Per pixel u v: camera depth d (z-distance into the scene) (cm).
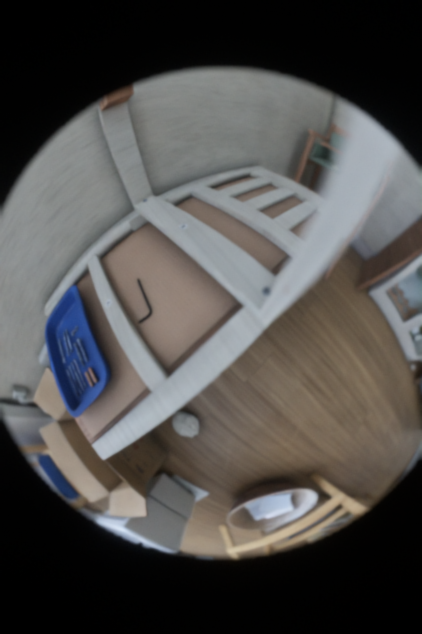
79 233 22.0
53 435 18.3
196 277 25.5
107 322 22.8
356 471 31.9
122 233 29.1
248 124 22.4
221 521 27.0
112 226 28.1
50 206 10.5
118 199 24.3
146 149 17.9
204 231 22.8
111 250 29.2
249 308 20.0
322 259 6.9
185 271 26.0
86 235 24.1
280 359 64.2
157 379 18.4
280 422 54.3
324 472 39.1
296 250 8.0
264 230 27.4
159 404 16.6
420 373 48.4
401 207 29.4
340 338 66.6
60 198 11.6
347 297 74.8
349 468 35.5
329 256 6.4
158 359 21.0
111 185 20.0
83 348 20.8
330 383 59.1
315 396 57.5
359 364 61.1
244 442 51.5
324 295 74.9
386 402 49.3
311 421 53.3
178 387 17.4
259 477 43.4
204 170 33.7
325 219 5.1
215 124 19.5
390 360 59.4
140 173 21.3
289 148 39.9
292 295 11.3
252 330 19.6
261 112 17.6
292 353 65.0
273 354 65.0
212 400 58.6
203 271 25.9
